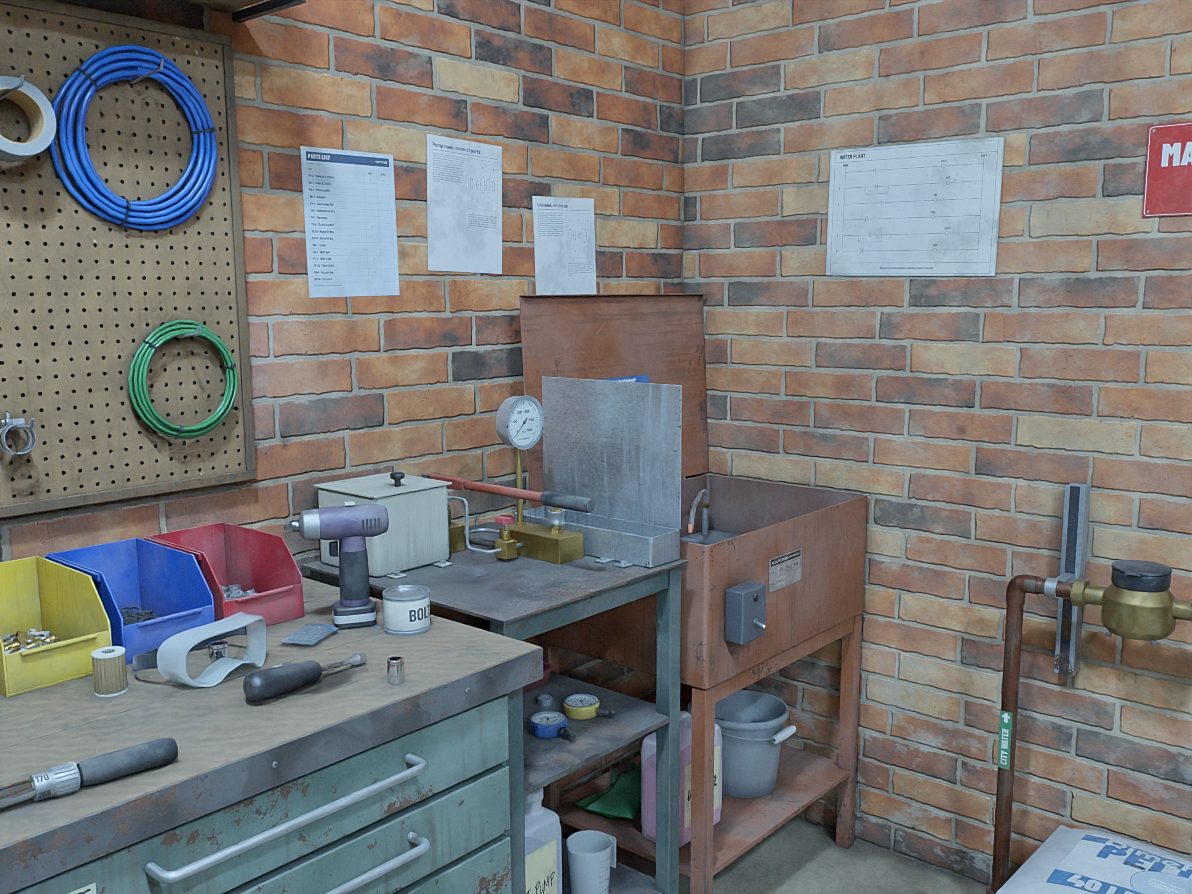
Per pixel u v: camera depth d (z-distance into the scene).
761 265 2.744
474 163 2.294
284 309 1.974
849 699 2.657
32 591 1.602
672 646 2.058
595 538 2.073
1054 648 2.369
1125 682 2.279
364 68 2.059
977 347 2.403
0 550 1.636
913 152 2.443
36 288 1.615
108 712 1.322
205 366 1.837
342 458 2.105
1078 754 2.362
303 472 2.039
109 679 1.370
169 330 1.761
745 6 2.686
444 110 2.219
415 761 1.370
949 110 2.381
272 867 1.243
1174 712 2.222
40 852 1.028
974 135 2.352
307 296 2.009
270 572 1.754
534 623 1.757
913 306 2.490
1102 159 2.188
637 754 2.955
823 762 2.731
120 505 1.773
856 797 2.745
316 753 1.266
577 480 2.211
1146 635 2.047
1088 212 2.217
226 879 1.198
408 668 1.471
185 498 1.860
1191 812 2.223
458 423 2.331
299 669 1.383
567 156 2.515
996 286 2.359
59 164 1.613
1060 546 2.334
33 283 1.612
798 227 2.662
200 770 1.159
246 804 1.208
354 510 1.629
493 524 2.382
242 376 1.889
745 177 2.745
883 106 2.480
